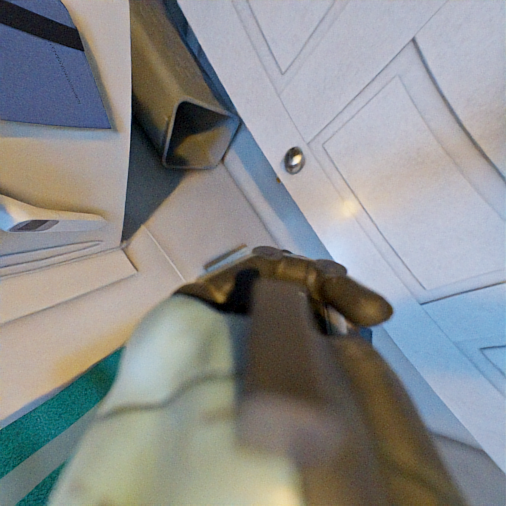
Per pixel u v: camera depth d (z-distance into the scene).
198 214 0.834
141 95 0.698
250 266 0.101
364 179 0.526
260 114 0.574
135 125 0.827
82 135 0.258
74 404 0.350
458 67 0.448
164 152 0.730
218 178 1.044
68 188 0.309
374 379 0.058
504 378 0.548
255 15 0.540
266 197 1.058
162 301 0.067
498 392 0.551
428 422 1.059
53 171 0.278
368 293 0.089
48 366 0.415
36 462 0.325
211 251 0.791
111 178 0.331
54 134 0.245
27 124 0.230
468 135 0.462
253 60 0.554
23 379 0.397
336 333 0.097
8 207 0.261
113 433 0.053
